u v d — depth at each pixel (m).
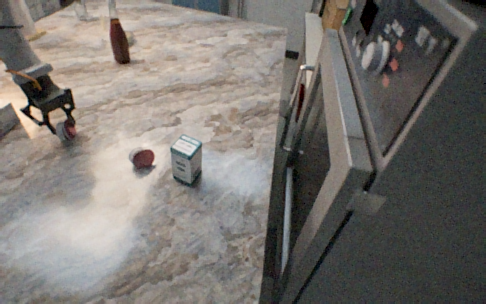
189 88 1.065
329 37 0.798
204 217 0.663
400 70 0.394
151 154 0.752
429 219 0.447
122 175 0.722
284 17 3.287
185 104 0.985
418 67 0.348
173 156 0.679
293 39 3.432
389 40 0.452
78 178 0.698
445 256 0.501
